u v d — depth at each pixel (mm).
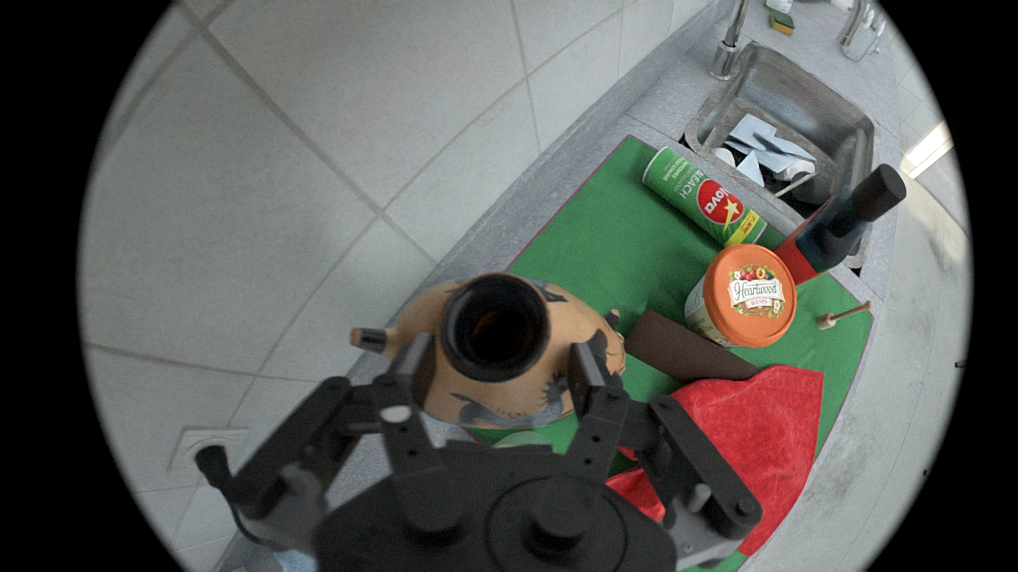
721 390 318
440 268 378
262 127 136
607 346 176
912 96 873
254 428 254
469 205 359
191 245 132
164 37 61
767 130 652
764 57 566
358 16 137
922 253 1048
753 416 318
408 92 205
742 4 353
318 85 149
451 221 351
